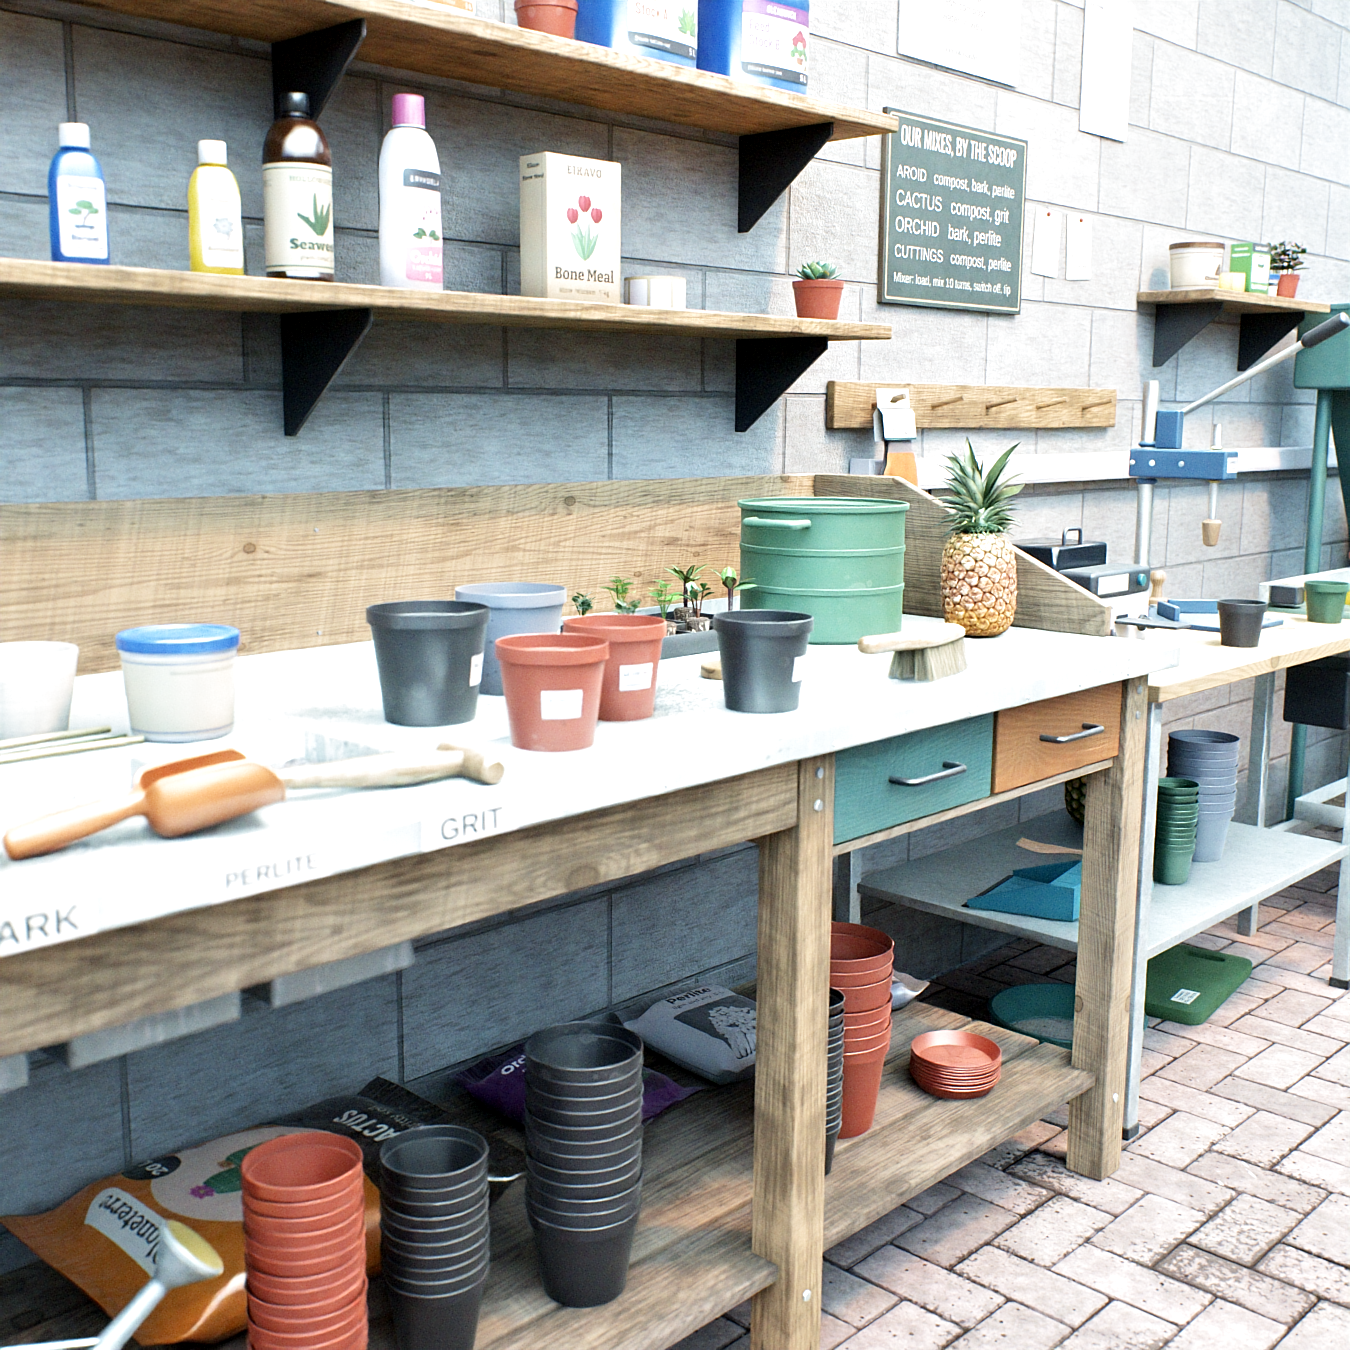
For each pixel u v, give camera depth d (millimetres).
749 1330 2104
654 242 2528
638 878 2683
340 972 1563
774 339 2633
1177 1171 2548
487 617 1750
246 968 1300
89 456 1885
